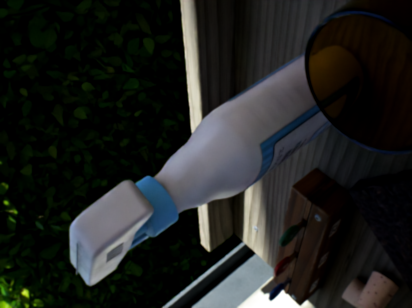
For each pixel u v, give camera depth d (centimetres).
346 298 47.3
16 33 115.9
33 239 161.8
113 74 140.7
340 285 52.0
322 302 57.4
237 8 41.0
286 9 36.6
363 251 45.3
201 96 44.8
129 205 25.7
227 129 29.0
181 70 169.5
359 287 46.9
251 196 57.3
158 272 240.7
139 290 235.9
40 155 139.1
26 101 126.6
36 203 152.7
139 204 25.7
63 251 174.4
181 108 180.4
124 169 169.6
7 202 139.1
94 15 136.1
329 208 41.0
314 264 47.1
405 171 35.2
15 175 139.8
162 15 158.3
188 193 29.5
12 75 120.8
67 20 121.3
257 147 29.1
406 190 33.9
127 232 25.7
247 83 45.7
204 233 63.1
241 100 30.3
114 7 139.6
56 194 162.7
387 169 37.1
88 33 131.3
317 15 34.5
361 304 42.9
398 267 39.2
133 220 25.4
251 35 41.4
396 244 37.9
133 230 26.2
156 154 184.4
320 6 33.8
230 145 28.8
